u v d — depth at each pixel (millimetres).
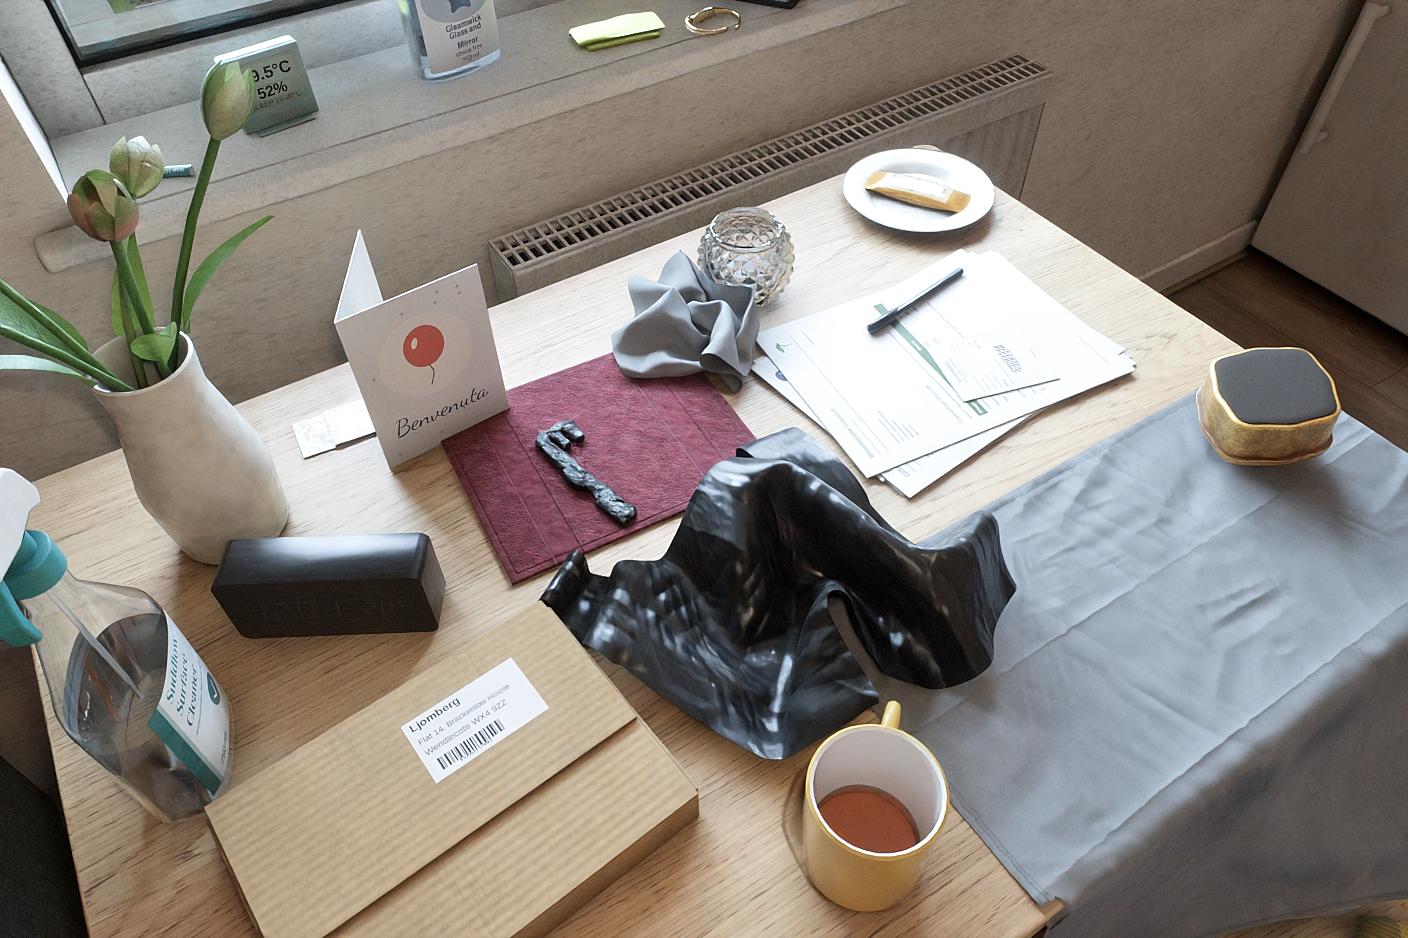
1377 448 860
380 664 735
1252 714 695
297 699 717
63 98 981
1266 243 2190
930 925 607
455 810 618
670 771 636
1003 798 659
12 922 1006
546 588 743
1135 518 815
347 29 1084
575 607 762
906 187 1107
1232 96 1844
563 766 636
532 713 661
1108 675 719
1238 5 1669
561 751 643
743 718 684
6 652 1156
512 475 854
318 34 1071
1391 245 1964
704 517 763
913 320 979
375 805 621
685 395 916
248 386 1105
